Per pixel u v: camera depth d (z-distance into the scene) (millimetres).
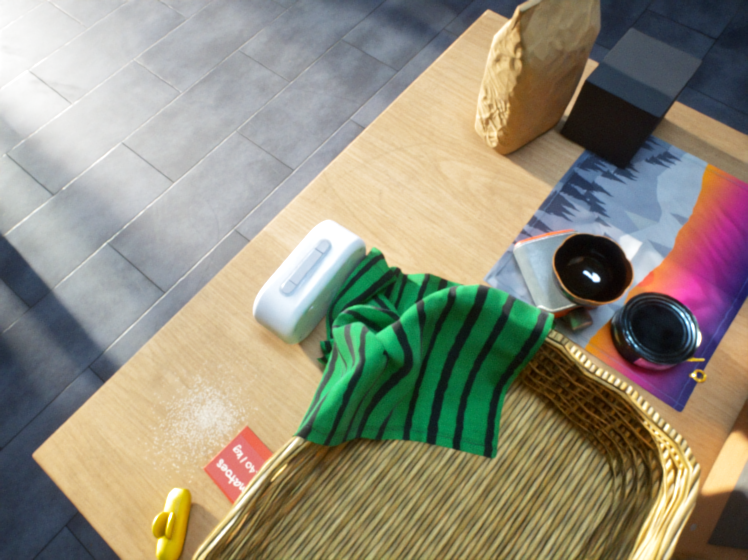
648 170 666
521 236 629
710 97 1812
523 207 648
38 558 1245
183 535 488
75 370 1447
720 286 593
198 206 1675
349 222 646
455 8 2050
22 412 1400
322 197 664
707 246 616
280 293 524
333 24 2031
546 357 428
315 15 2057
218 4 2103
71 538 1262
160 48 2001
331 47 1976
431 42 1971
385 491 439
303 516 433
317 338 581
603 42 1944
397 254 625
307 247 547
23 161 1778
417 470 446
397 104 729
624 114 604
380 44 1975
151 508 509
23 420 1391
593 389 405
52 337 1492
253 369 568
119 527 503
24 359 1466
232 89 1896
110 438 540
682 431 526
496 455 448
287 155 1755
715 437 523
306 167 1731
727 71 1862
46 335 1496
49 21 2088
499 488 438
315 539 425
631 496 404
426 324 417
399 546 421
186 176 1729
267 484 369
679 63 612
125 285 1559
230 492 510
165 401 555
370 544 422
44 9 2121
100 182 1729
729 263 605
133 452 533
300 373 564
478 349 440
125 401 556
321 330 585
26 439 1369
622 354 555
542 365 447
